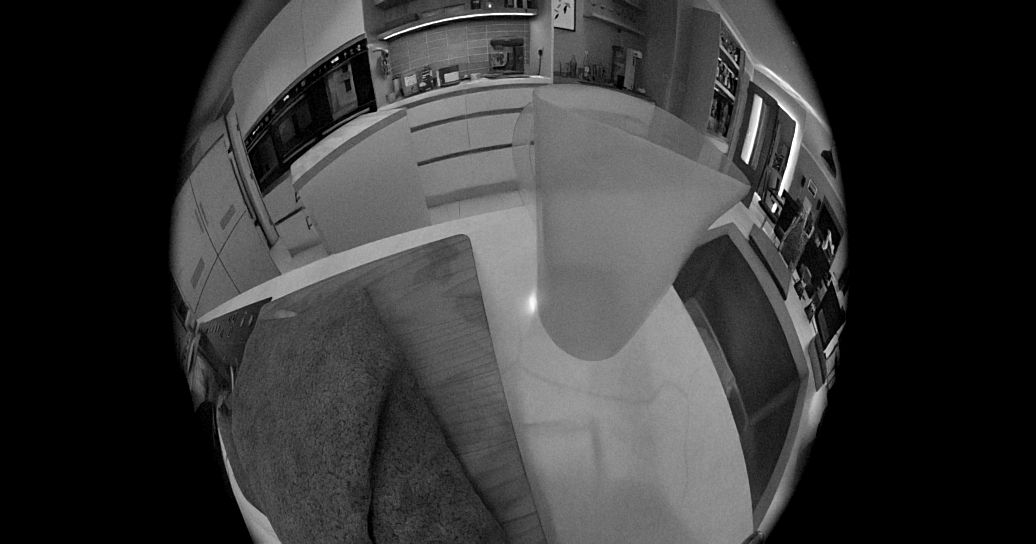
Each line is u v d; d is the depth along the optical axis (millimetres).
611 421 123
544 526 84
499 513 78
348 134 764
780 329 137
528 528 72
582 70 1753
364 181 829
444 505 62
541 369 153
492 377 129
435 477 71
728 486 52
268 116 753
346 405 60
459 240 208
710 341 325
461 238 210
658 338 156
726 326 301
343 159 693
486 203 1963
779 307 144
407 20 1107
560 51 1750
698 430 98
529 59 1763
